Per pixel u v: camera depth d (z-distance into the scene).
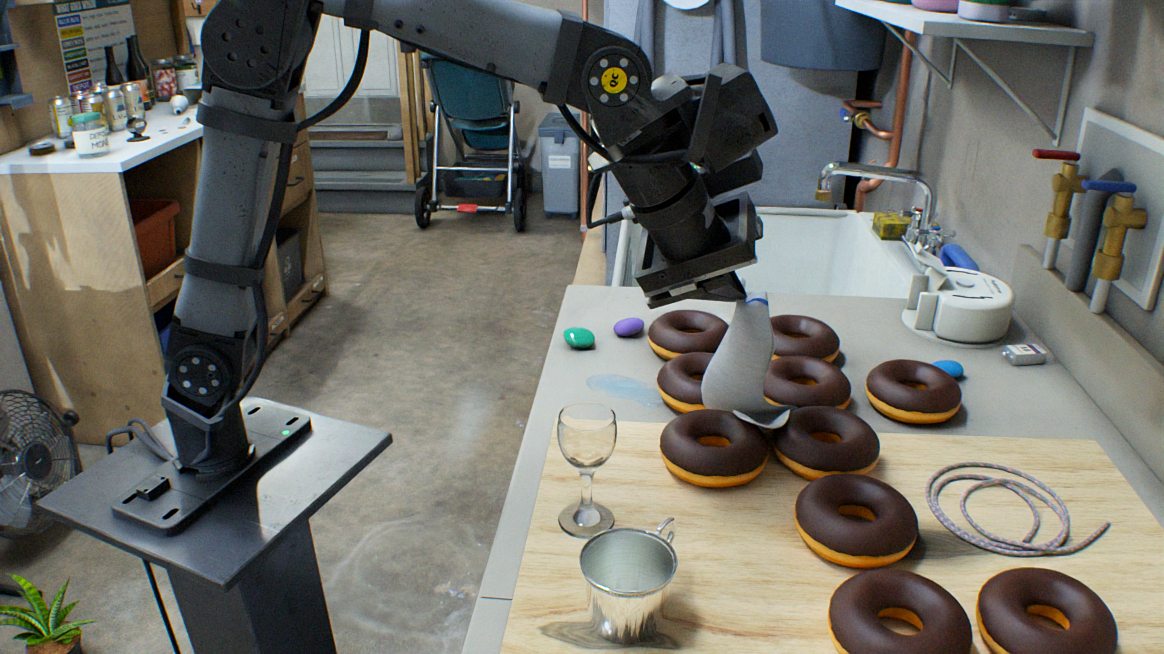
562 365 0.971
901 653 0.519
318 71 4.824
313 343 3.075
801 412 0.794
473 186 4.238
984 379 0.930
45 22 2.323
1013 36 0.971
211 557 0.604
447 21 0.550
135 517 0.631
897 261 1.423
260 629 0.723
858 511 0.693
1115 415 0.827
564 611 0.610
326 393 2.732
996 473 0.759
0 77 2.112
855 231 1.674
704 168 0.647
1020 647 0.524
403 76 4.173
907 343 1.018
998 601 0.556
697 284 0.670
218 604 0.717
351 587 1.898
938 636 0.527
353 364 2.921
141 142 2.217
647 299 0.691
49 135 2.373
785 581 0.635
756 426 0.779
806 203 2.182
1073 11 1.010
